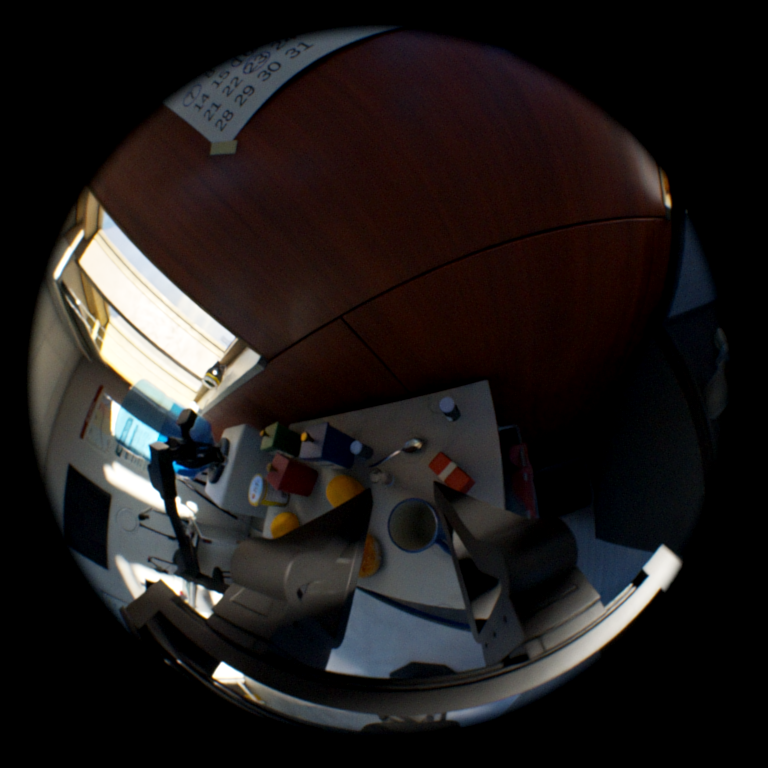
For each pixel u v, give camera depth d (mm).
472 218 180
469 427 354
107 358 667
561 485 662
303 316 338
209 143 77
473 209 170
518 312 274
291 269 262
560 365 348
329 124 99
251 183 148
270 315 339
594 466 494
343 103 76
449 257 228
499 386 440
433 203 174
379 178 157
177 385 1290
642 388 212
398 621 275
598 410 477
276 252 238
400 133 109
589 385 381
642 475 185
